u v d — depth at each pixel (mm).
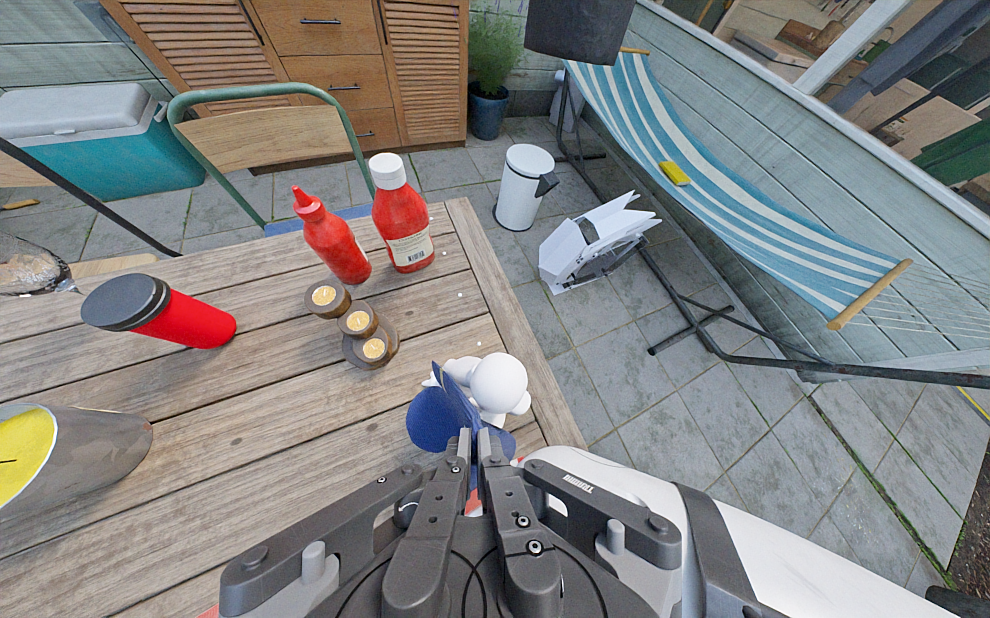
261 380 323
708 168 1264
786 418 1241
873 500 1111
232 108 1080
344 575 64
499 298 443
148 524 241
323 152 633
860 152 946
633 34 1630
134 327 228
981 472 1297
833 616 77
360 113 1329
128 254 1059
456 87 1412
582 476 138
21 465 193
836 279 782
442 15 1104
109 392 285
